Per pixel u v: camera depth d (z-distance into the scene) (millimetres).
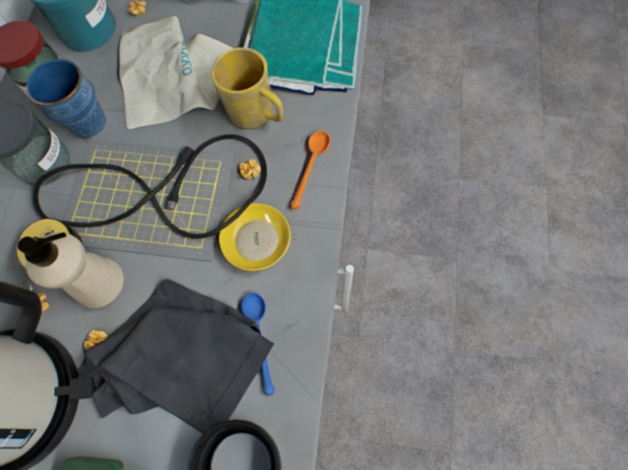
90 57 805
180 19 824
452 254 1590
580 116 1748
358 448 1398
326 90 751
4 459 537
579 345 1465
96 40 797
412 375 1461
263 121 728
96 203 703
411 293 1551
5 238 694
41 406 550
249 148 725
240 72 716
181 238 676
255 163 704
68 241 547
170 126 747
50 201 712
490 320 1507
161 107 755
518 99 1788
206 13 825
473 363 1464
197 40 753
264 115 718
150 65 765
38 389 548
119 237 682
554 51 1856
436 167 1706
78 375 617
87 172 722
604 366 1440
